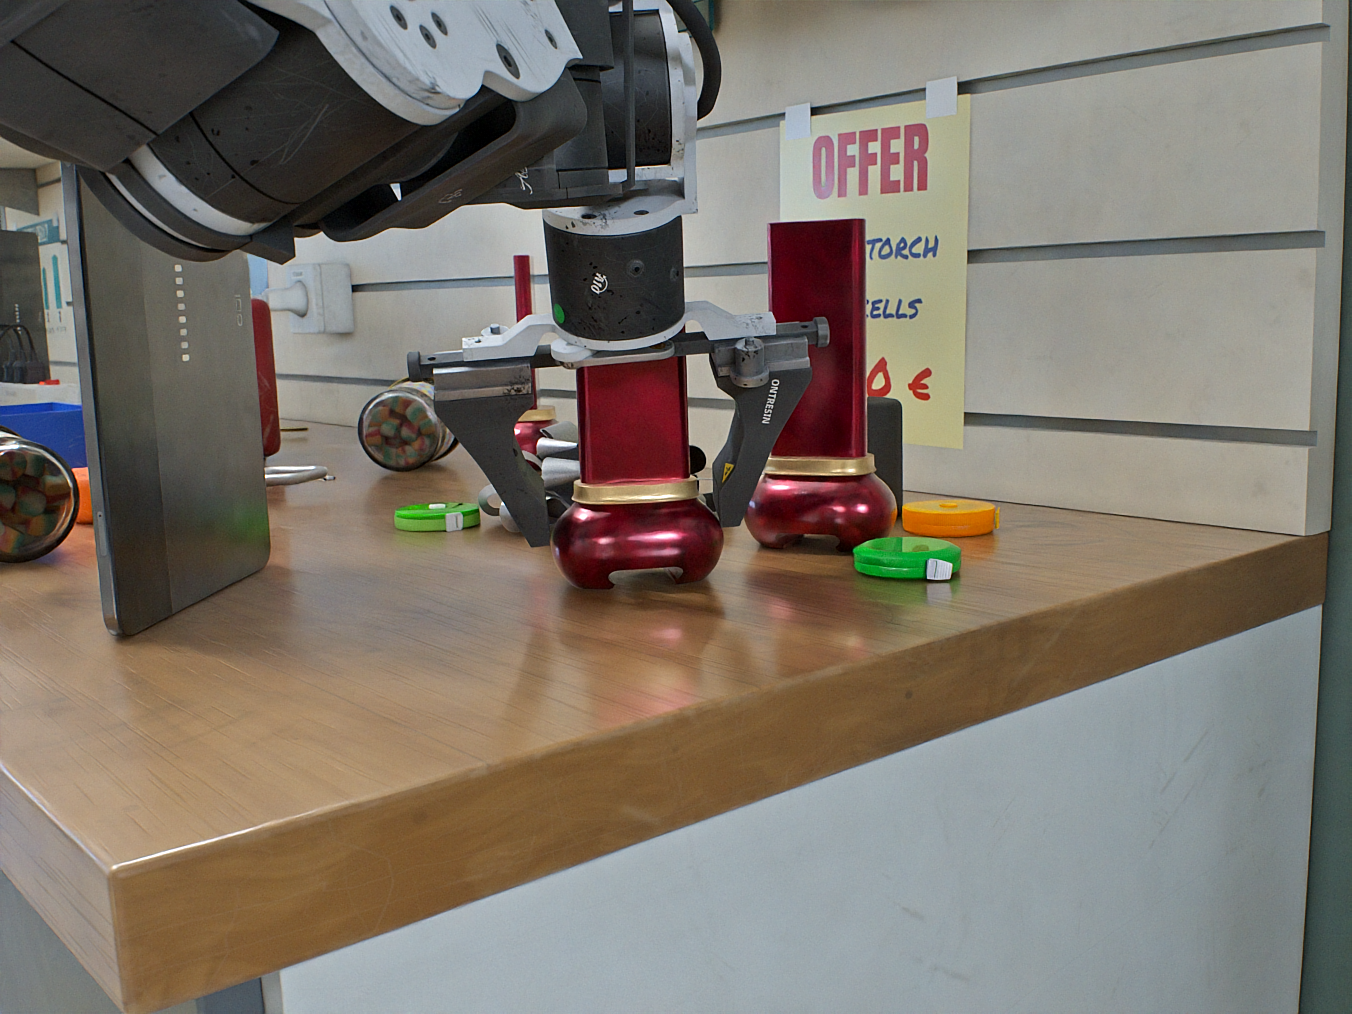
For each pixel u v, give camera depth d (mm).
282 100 298
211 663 503
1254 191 693
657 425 615
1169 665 625
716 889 451
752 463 607
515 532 774
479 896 387
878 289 891
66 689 473
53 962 470
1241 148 695
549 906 406
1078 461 793
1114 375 768
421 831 372
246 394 667
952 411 857
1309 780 734
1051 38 771
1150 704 618
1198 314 725
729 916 456
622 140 507
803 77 920
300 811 352
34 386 1713
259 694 461
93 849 331
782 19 928
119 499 538
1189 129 715
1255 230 695
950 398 857
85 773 386
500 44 347
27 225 2356
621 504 606
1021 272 806
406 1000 377
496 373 568
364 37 288
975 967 551
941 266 849
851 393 682
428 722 425
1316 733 736
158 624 569
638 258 531
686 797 435
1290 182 678
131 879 321
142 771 386
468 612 575
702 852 445
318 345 1535
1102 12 745
